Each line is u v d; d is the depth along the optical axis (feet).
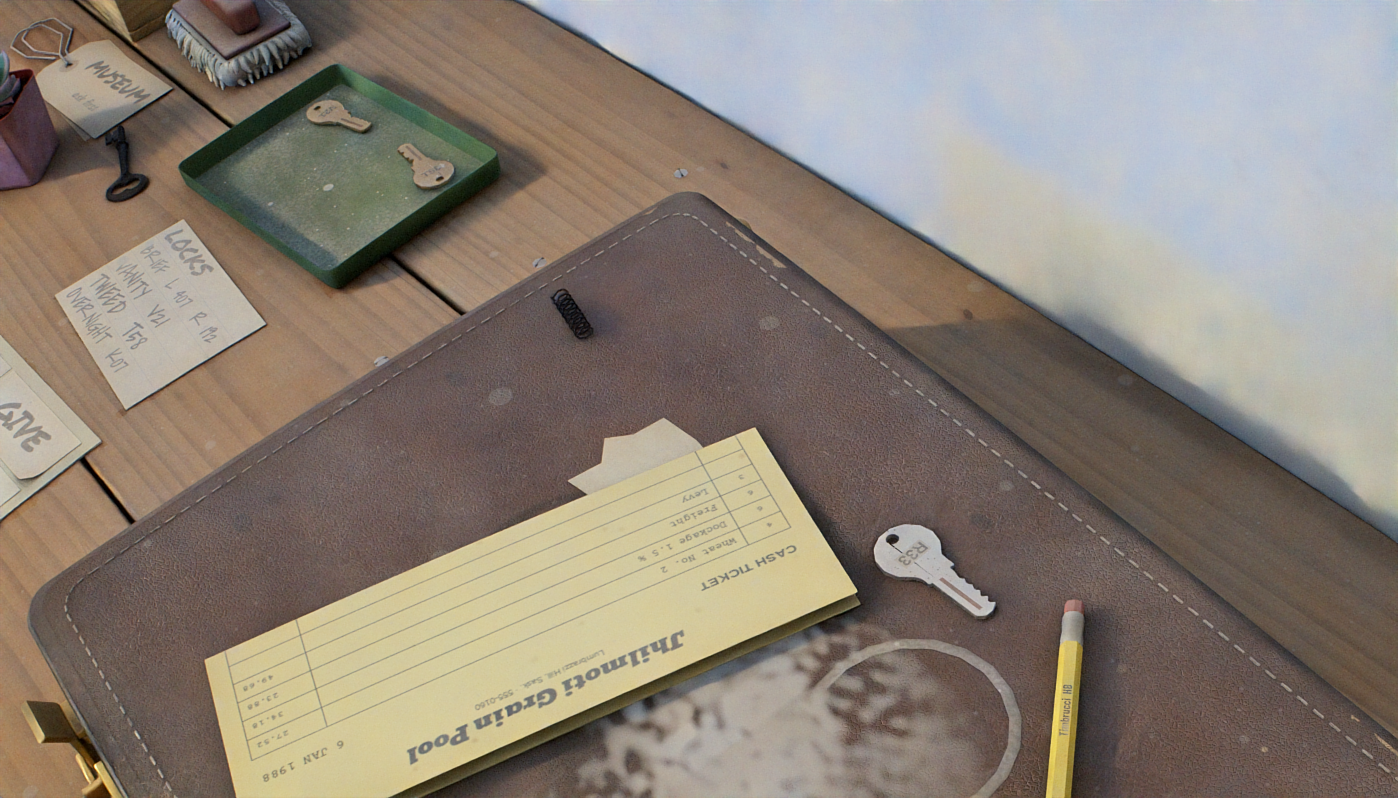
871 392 1.917
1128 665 1.687
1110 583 1.748
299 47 2.934
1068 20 1.991
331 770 1.605
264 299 2.531
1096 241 2.264
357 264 2.526
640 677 1.660
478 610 1.729
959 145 2.344
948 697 1.667
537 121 2.779
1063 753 1.600
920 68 2.283
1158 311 2.268
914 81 2.315
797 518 1.789
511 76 2.867
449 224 2.620
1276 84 1.813
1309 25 1.715
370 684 1.673
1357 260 1.913
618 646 1.687
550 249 2.570
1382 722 2.023
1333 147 1.816
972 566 1.764
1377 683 2.057
